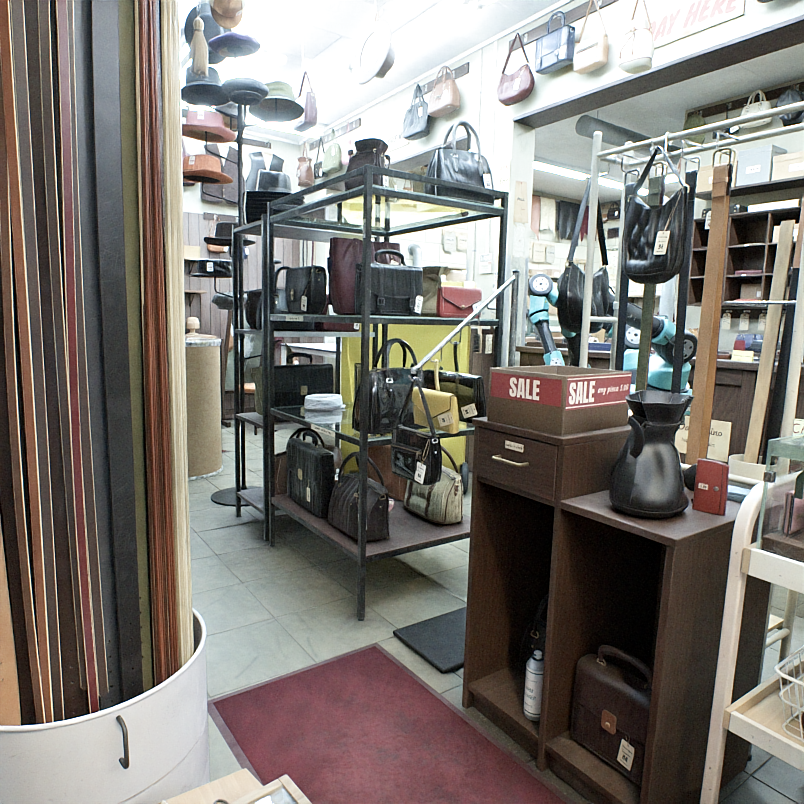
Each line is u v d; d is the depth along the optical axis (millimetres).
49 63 733
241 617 2115
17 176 734
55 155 769
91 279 813
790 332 1452
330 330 2988
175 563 973
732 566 1029
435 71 4285
